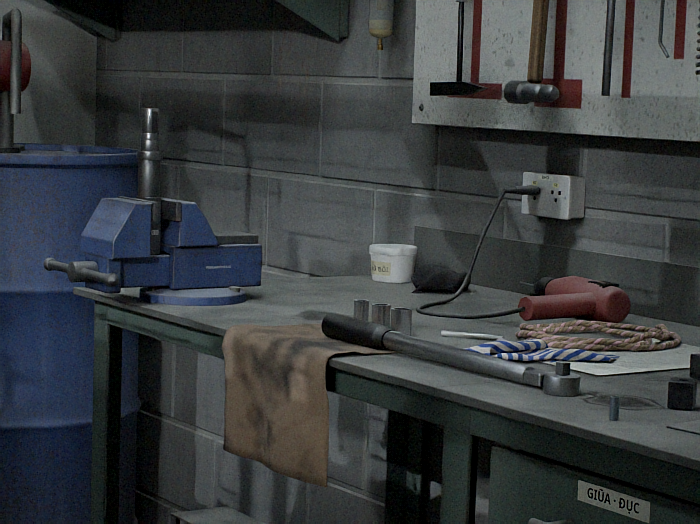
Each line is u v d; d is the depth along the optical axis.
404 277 3.047
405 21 3.224
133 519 3.942
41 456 3.671
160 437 4.102
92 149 4.095
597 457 1.819
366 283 3.024
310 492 3.550
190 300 2.644
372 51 3.321
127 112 4.199
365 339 2.259
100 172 3.685
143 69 4.122
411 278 2.966
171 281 2.659
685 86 2.539
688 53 2.532
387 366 2.140
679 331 2.546
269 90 3.644
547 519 1.887
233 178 3.776
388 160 3.284
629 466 1.779
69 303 3.665
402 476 3.219
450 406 2.031
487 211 3.036
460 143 3.096
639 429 1.793
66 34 4.282
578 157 2.833
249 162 3.722
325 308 2.670
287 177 3.599
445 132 3.132
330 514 3.490
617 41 2.657
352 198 3.389
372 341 2.248
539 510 1.898
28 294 3.617
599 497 1.814
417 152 3.205
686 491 1.711
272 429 2.291
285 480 3.633
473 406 1.945
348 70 3.392
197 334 2.543
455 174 3.111
